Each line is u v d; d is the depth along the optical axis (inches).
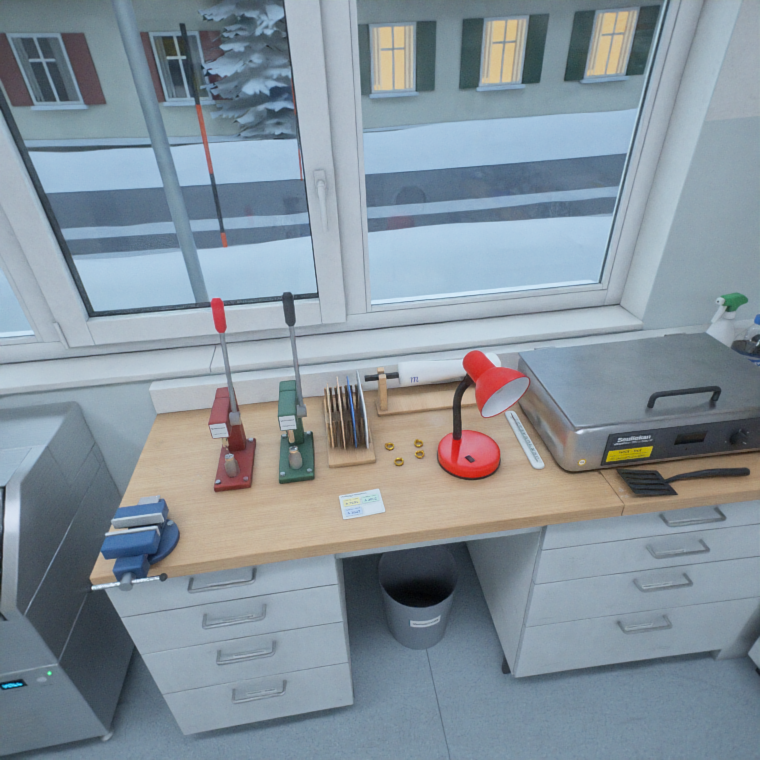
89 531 59.42
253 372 60.11
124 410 61.32
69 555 54.89
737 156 54.19
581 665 62.51
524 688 65.53
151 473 51.12
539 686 65.67
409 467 50.18
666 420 46.14
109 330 59.90
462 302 65.19
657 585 54.65
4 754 58.78
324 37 47.75
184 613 46.62
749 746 60.07
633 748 59.99
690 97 53.16
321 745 61.20
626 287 66.76
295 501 46.99
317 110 50.13
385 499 46.71
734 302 57.41
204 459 52.54
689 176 54.64
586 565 51.02
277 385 59.74
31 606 47.99
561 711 63.26
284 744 61.47
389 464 50.67
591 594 54.08
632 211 61.33
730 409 46.28
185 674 52.06
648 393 48.74
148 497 44.55
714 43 49.76
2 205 51.29
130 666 70.16
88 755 61.82
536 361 54.53
